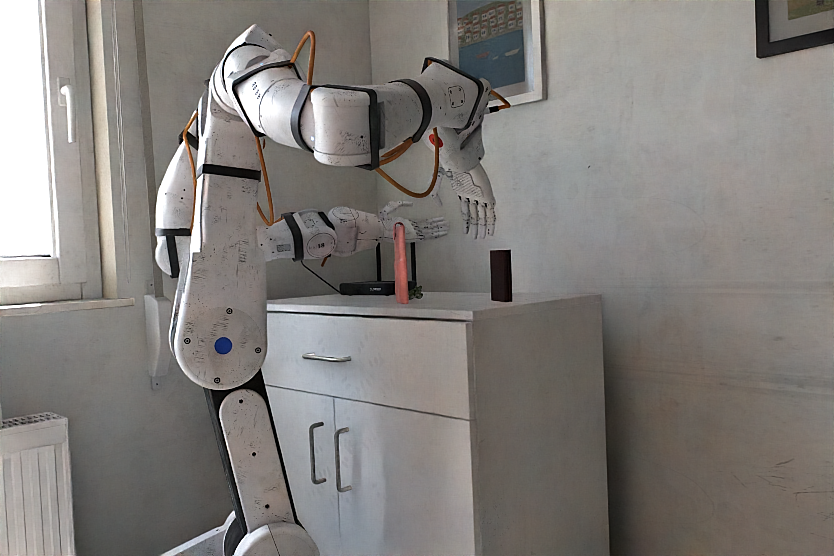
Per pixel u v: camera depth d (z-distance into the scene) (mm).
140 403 1827
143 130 1802
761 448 1562
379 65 2339
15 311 1601
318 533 1696
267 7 2091
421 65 2208
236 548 1332
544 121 1906
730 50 1561
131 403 1811
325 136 936
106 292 1834
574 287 1870
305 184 2182
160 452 1863
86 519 1735
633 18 1714
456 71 1157
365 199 2346
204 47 1953
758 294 1549
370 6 2353
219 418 1317
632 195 1741
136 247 1822
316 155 959
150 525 1844
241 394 1319
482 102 1189
